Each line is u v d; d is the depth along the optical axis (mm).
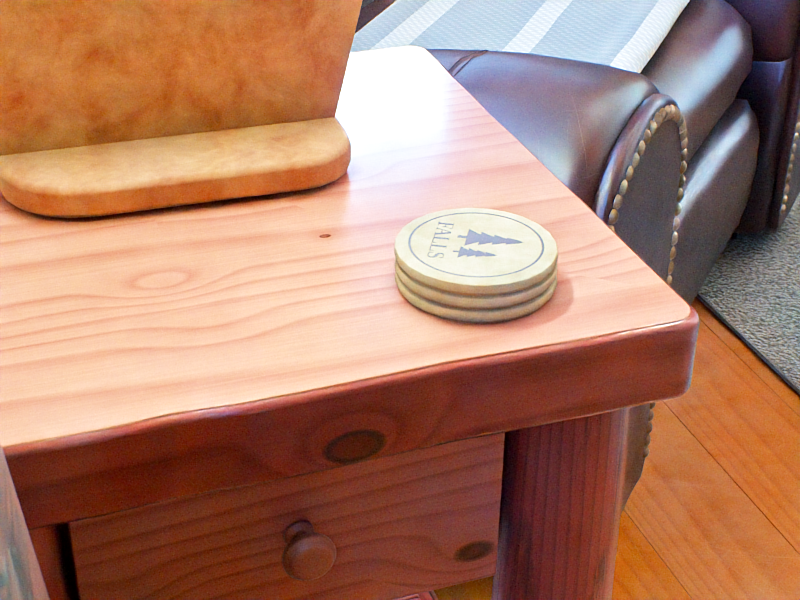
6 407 749
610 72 1363
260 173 953
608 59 1700
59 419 740
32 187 924
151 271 878
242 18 967
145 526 831
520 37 1829
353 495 874
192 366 786
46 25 928
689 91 1810
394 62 1196
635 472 1682
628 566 1666
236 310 839
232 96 994
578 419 872
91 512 753
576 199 973
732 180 2018
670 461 1845
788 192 2276
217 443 760
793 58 2125
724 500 1776
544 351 809
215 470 769
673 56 1841
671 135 1414
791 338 2095
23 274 873
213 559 861
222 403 755
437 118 1093
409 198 971
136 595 855
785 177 2225
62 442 727
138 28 948
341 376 779
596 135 1286
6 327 819
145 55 959
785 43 2100
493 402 814
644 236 1408
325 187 985
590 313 841
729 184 2007
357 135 1063
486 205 964
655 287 869
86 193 922
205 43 968
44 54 937
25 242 910
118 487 752
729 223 2078
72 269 879
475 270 830
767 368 2041
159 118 986
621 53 1715
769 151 2203
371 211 954
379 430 794
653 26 1816
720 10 2016
